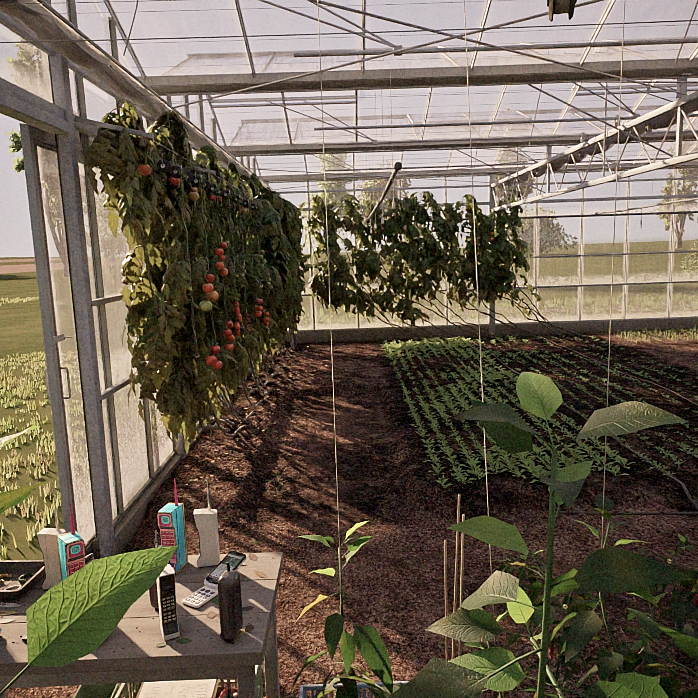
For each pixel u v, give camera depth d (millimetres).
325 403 7328
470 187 11188
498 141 7923
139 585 314
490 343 10729
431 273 10927
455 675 524
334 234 10775
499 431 512
